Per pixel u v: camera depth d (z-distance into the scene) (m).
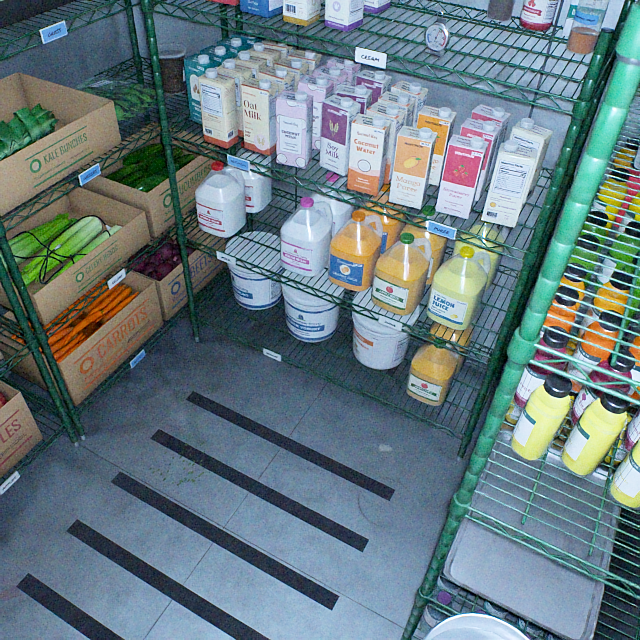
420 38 1.801
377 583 1.872
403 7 1.639
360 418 2.321
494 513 1.443
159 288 2.313
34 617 1.758
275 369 2.482
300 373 2.471
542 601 1.297
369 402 2.378
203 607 1.800
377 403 2.375
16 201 1.577
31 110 1.768
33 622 1.748
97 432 2.231
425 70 1.855
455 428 2.303
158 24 2.238
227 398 2.366
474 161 1.502
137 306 2.219
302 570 1.893
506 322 1.700
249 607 1.806
